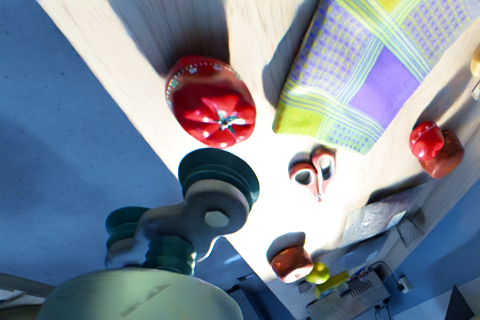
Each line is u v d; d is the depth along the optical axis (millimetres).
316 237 591
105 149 805
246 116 182
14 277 948
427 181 676
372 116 310
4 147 601
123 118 760
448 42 255
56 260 1042
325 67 213
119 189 969
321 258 752
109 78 141
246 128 192
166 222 85
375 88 270
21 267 946
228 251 1921
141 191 1043
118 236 92
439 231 887
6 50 457
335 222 576
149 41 138
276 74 208
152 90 163
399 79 278
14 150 624
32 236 876
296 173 331
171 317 56
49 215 859
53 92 581
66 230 959
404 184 605
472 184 636
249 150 266
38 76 532
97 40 121
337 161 376
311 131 273
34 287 1029
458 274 928
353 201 532
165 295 58
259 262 531
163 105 177
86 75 600
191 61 148
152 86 161
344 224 618
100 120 720
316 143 316
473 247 787
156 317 54
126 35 128
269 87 215
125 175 935
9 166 646
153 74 155
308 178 369
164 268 78
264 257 524
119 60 136
